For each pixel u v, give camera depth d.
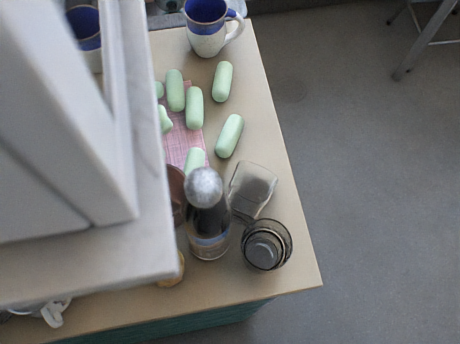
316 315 1.447
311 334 1.420
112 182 0.198
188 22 0.723
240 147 0.719
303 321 1.438
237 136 0.699
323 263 1.526
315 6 2.066
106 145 0.193
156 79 0.777
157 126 0.306
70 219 0.233
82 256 0.263
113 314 0.597
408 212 1.618
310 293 1.479
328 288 1.487
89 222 0.253
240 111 0.750
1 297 0.251
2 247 0.264
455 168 1.705
